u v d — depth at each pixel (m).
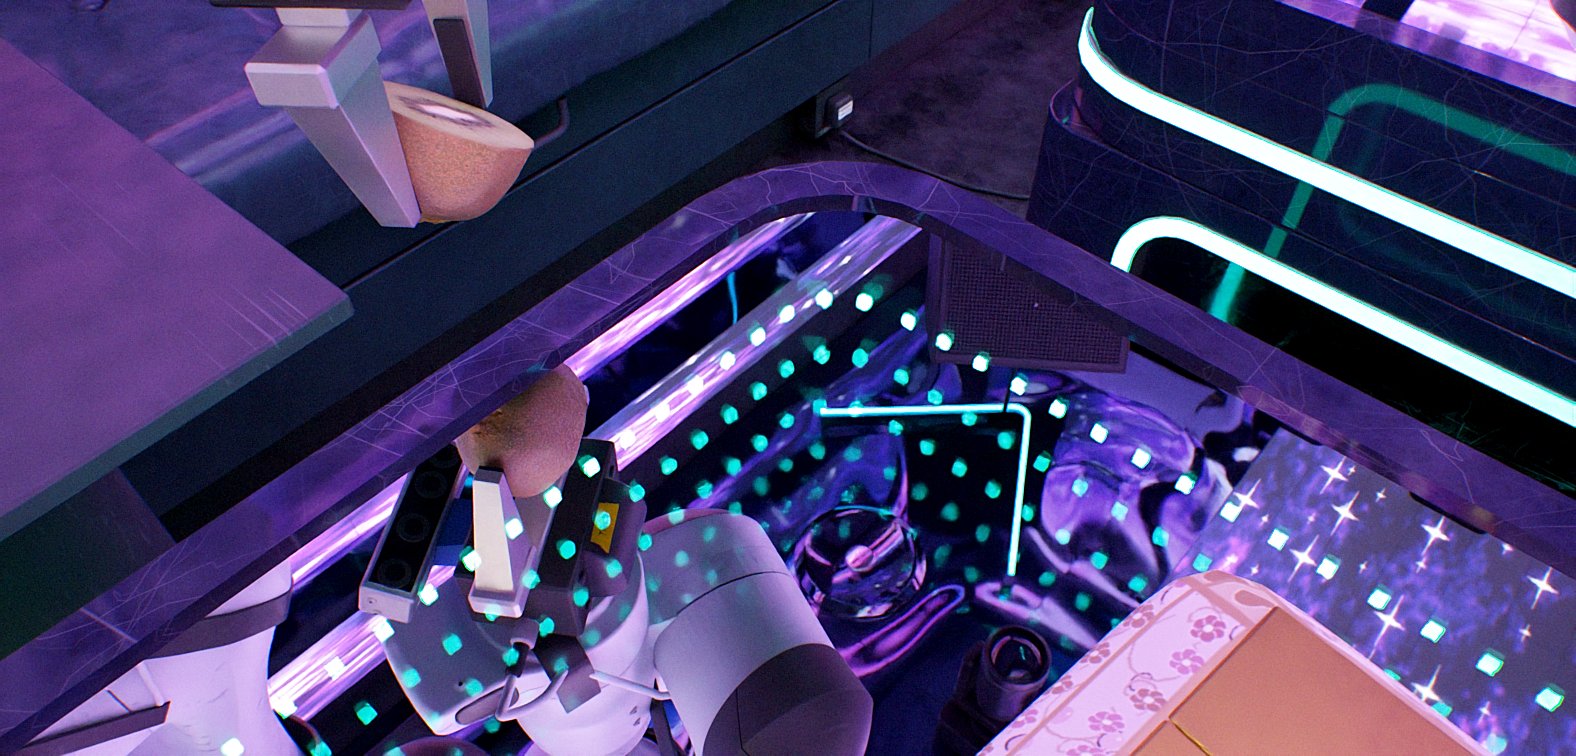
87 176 0.475
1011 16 1.696
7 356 0.399
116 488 0.534
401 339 1.032
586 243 1.246
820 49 1.318
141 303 0.419
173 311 0.416
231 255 0.438
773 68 1.265
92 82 0.804
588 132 1.084
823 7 1.287
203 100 0.776
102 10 0.884
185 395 0.386
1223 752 0.161
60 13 0.877
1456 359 0.558
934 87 1.556
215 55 0.819
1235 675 0.170
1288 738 0.163
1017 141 1.465
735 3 1.154
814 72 1.333
